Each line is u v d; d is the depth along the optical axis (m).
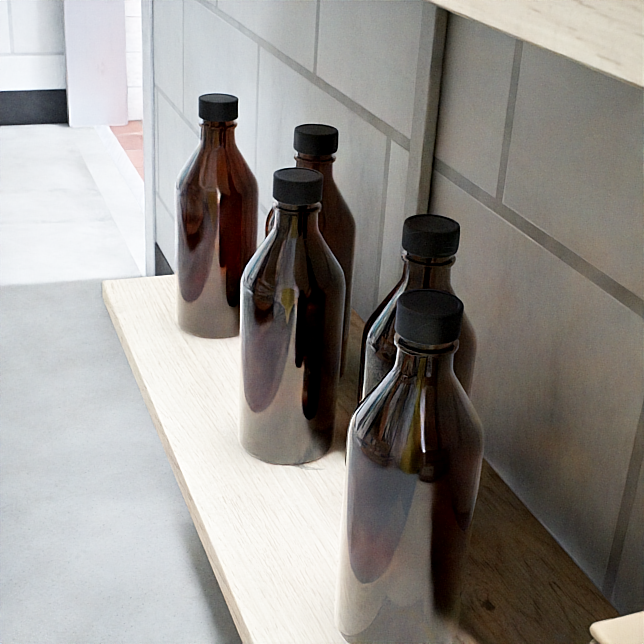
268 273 0.719
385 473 0.544
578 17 0.245
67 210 2.429
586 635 0.628
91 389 1.700
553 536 0.740
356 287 1.050
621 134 0.619
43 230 2.310
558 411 0.717
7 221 2.347
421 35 0.828
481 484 0.766
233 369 0.903
